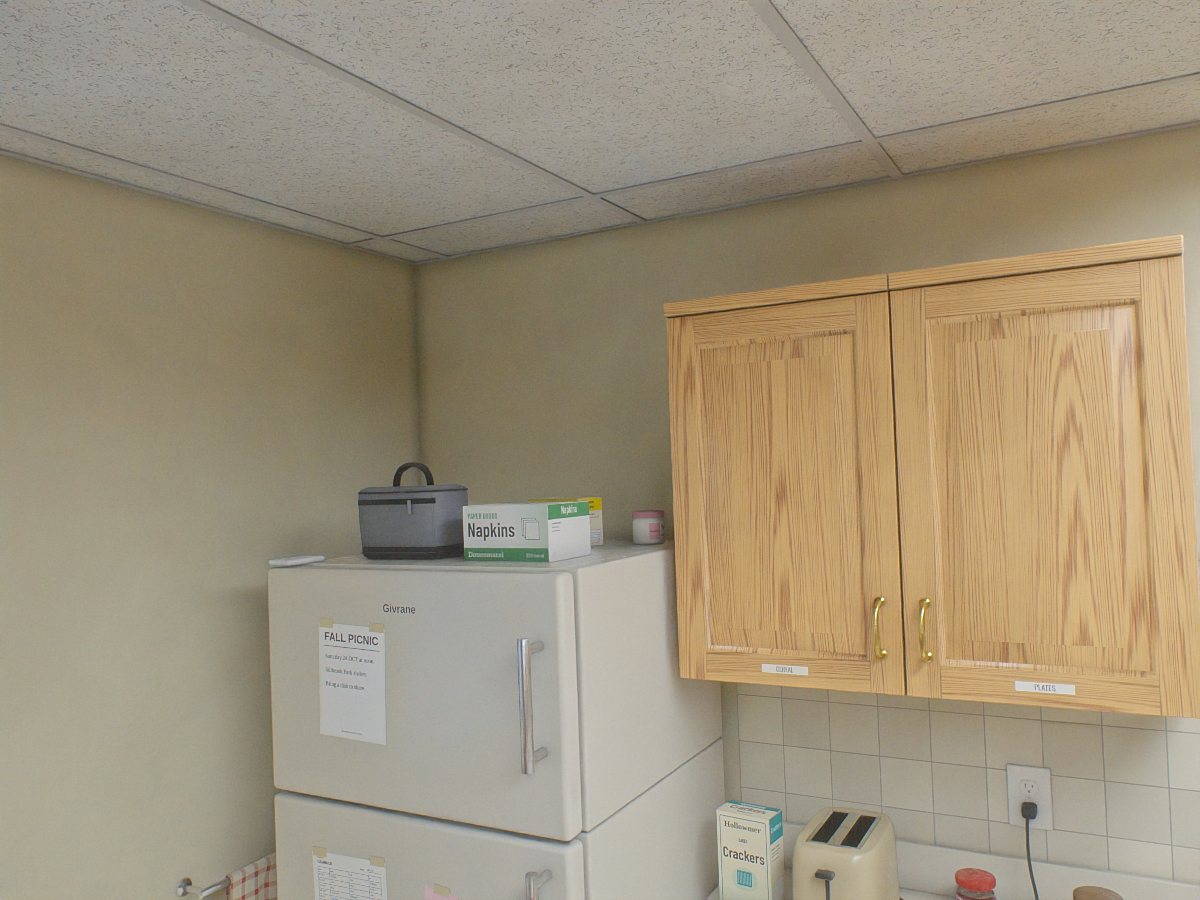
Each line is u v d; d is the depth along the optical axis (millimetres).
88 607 1787
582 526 1883
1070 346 1569
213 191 1936
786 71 1460
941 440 1674
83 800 1763
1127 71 1509
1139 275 1520
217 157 1748
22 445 1692
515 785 1626
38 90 1429
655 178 1972
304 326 2295
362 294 2478
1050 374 1584
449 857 1695
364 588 1792
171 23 1240
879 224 2043
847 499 1752
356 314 2456
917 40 1370
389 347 2563
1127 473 1533
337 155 1761
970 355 1645
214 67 1374
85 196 1816
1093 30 1359
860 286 1726
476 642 1665
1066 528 1573
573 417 2416
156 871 1889
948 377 1665
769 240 2163
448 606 1695
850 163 1922
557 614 1585
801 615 1791
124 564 1855
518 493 2498
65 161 1742
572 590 1615
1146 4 1286
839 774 2078
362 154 1761
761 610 1829
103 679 1807
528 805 1613
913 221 2009
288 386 2243
